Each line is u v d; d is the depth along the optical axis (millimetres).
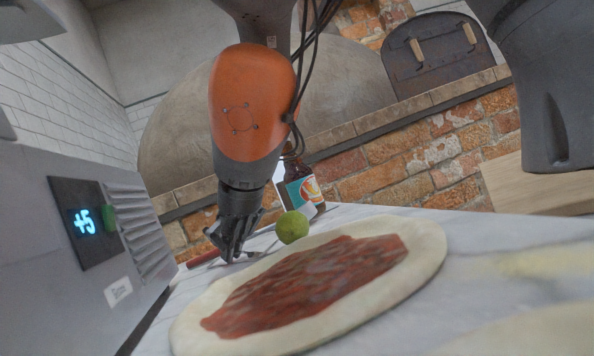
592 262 181
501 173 567
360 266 318
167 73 2728
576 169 410
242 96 410
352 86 1265
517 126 1227
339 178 1096
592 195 324
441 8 3207
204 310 368
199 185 996
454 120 1171
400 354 175
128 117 2650
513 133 1217
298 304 289
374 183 1108
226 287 422
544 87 435
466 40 1323
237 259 636
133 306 376
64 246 283
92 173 411
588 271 174
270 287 367
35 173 280
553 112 435
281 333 224
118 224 433
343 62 1302
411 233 338
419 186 1139
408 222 367
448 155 1159
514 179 496
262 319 287
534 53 435
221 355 228
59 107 1399
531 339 128
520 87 482
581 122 403
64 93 1509
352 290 272
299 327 223
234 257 630
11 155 258
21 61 1235
